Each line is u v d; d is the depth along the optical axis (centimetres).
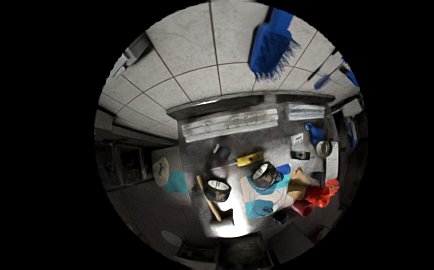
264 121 37.9
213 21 6.9
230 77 24.3
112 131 18.4
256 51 11.5
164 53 10.4
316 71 19.1
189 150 38.9
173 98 26.9
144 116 29.6
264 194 35.9
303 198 33.1
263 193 36.0
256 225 32.8
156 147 103.3
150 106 25.5
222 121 36.5
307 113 39.3
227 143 39.7
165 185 71.5
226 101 34.1
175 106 32.1
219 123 36.9
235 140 39.9
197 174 37.3
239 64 19.6
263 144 39.8
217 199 26.4
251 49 14.8
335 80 20.0
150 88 17.9
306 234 88.5
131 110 21.5
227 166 38.1
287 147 39.7
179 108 31.5
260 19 6.6
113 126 19.1
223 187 34.9
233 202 35.4
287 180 36.9
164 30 5.3
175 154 77.3
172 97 26.2
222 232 31.9
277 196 35.6
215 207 32.5
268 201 35.2
